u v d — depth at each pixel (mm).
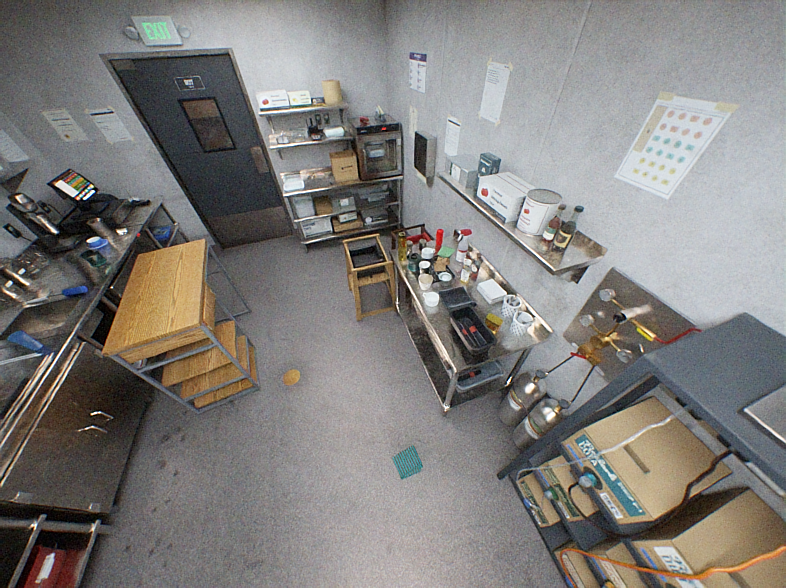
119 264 2195
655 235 991
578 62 1092
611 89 1006
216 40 2462
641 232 1032
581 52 1072
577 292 1379
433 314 1782
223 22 2403
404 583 1494
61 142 2560
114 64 2369
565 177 1280
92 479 1571
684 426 1026
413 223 3524
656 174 939
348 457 1944
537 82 1292
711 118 780
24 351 1582
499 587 1475
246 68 2654
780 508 848
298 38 2636
